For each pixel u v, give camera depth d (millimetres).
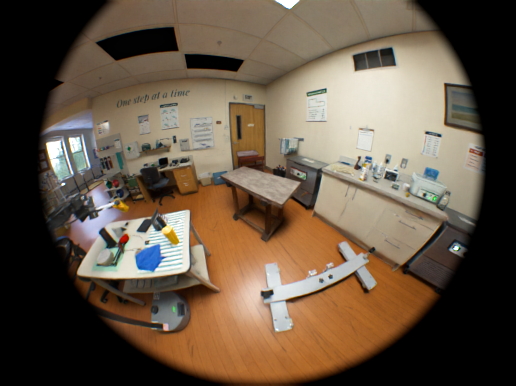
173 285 374
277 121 2790
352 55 823
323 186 1300
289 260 903
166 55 869
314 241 1098
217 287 594
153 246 361
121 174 1423
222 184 2672
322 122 1675
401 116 597
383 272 404
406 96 467
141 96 1344
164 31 452
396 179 656
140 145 1640
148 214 1309
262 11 516
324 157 1782
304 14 498
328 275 551
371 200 745
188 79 1824
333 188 1166
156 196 1884
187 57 1111
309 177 1542
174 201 1829
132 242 319
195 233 777
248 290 602
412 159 559
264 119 3184
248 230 1355
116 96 941
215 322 278
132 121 1385
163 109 1749
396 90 548
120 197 1335
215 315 337
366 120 1022
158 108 1677
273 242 1159
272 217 1542
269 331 245
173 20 371
